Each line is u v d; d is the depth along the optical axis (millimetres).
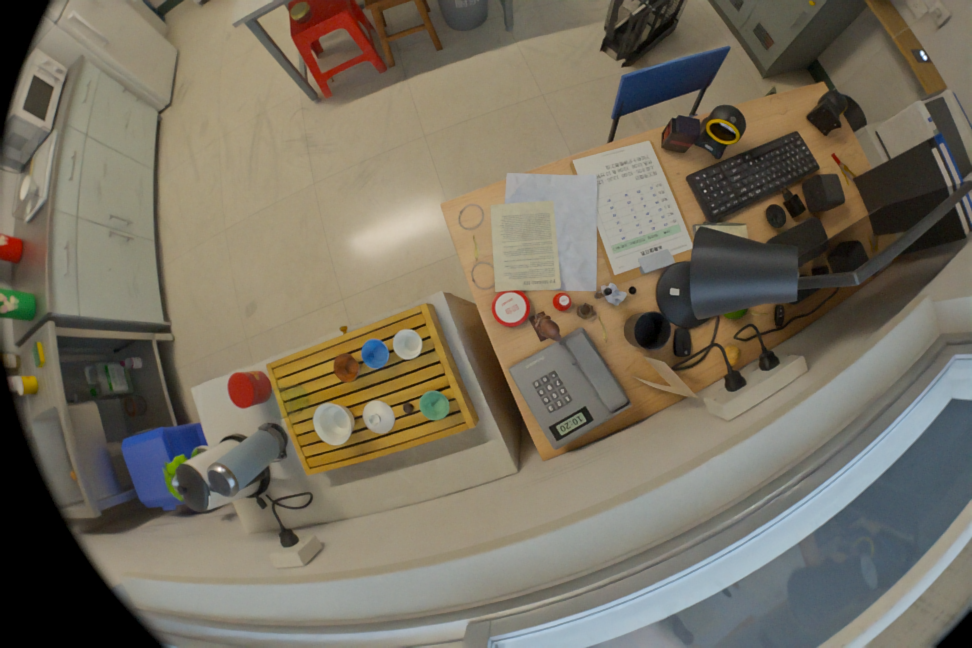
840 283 504
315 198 1649
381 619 400
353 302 1566
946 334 512
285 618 374
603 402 739
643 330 858
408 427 781
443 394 721
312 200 1646
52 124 824
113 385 1080
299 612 382
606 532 452
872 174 893
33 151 771
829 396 501
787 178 932
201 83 1762
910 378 483
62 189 840
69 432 604
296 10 1266
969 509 131
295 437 703
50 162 773
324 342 751
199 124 1704
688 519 458
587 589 405
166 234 1565
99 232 1064
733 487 470
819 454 465
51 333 668
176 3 1898
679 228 910
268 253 1585
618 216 908
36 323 654
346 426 717
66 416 619
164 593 337
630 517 458
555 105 1792
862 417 482
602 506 474
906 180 777
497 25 1881
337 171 1679
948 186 597
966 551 106
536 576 433
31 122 671
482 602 421
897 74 1357
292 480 732
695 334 865
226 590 371
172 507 815
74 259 877
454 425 753
